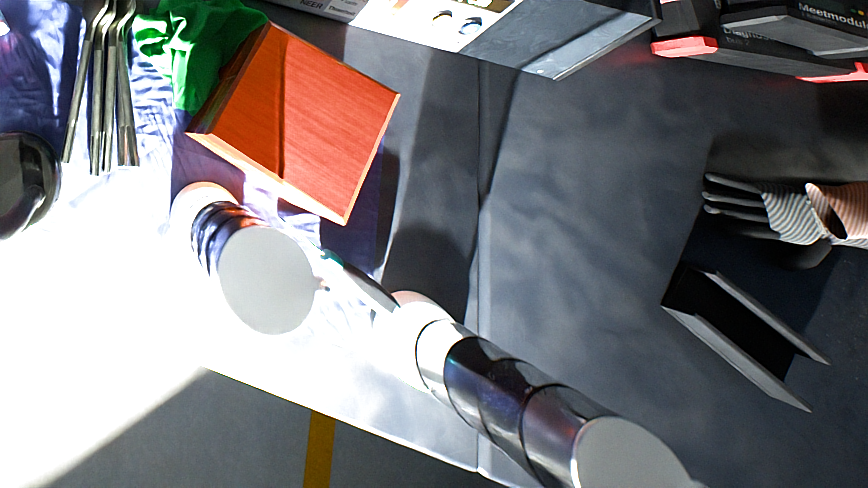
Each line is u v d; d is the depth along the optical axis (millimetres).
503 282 438
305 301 281
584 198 464
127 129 468
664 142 483
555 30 469
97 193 478
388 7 498
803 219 440
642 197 463
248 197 472
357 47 533
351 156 380
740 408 396
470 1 466
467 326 425
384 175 478
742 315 418
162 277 446
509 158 481
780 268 436
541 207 462
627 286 434
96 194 478
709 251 443
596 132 489
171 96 516
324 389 410
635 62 517
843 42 438
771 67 489
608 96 503
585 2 438
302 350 421
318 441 1154
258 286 285
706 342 413
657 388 403
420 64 523
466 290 436
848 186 439
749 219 442
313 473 1131
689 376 406
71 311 439
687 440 389
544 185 470
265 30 428
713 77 508
